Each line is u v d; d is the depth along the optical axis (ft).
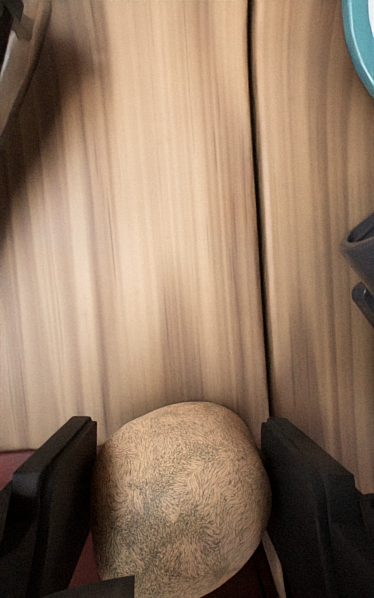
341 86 0.361
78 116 0.369
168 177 0.372
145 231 0.377
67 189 0.375
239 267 0.377
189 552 0.223
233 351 0.384
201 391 0.388
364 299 0.349
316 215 0.370
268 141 0.366
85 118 0.369
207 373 0.386
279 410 0.388
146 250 0.378
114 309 0.384
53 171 0.374
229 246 0.376
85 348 0.388
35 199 0.377
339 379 0.383
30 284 0.384
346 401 0.384
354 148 0.365
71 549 0.250
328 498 0.201
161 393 0.389
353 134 0.364
